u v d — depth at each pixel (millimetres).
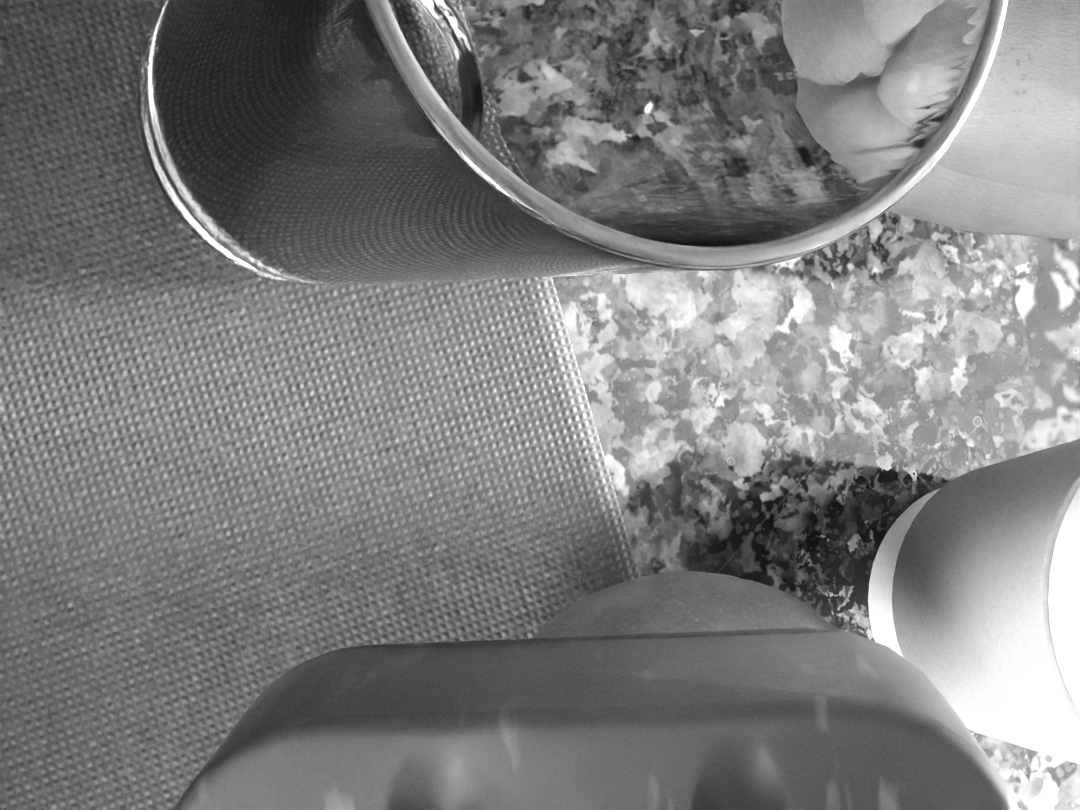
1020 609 408
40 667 410
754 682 139
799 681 139
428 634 436
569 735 132
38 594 411
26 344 413
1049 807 486
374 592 433
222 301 426
